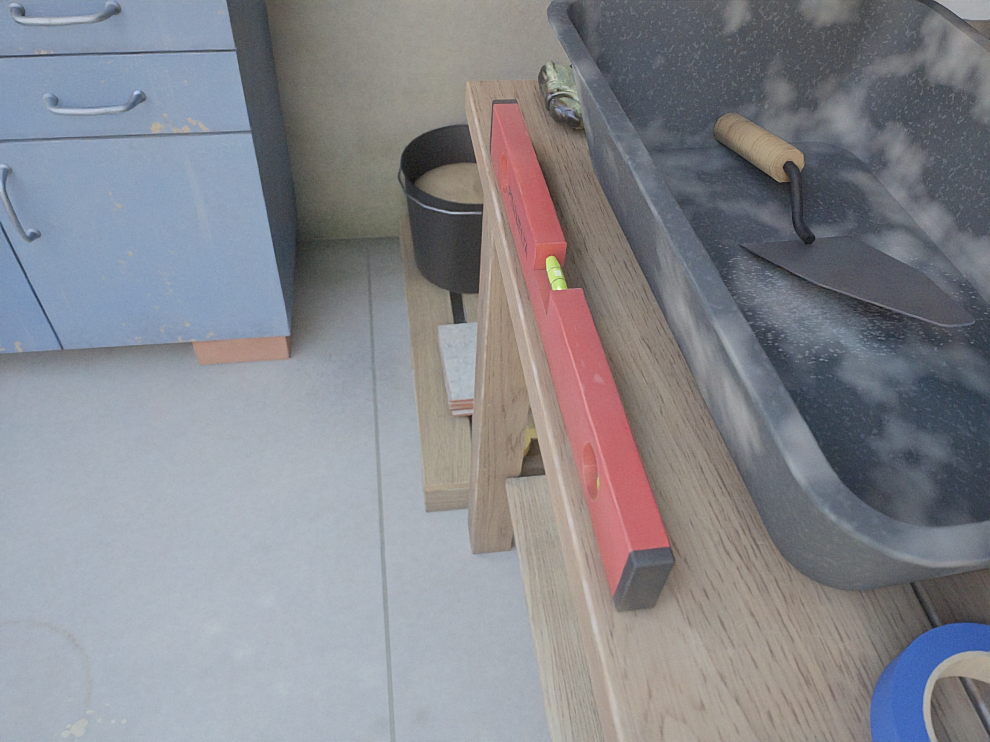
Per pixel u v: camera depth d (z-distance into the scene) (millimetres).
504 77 1705
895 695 369
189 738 1152
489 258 893
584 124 665
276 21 1548
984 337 573
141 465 1475
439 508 1431
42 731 1146
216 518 1407
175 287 1448
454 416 1470
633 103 702
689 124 723
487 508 1276
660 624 415
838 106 740
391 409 1600
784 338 561
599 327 566
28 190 1259
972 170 628
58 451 1486
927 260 632
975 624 396
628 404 518
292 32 1569
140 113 1191
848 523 310
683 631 413
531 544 1133
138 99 1160
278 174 1554
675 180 690
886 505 467
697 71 698
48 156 1220
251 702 1193
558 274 533
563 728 961
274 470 1484
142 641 1247
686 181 690
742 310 579
